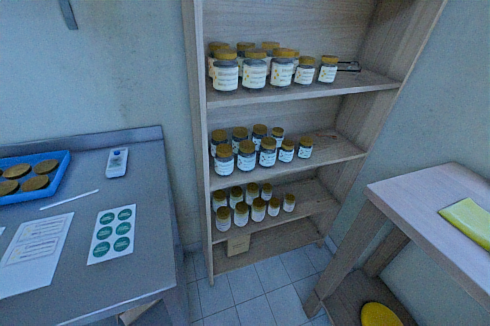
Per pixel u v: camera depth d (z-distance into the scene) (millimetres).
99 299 418
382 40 857
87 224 549
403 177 667
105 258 480
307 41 851
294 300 1229
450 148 759
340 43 905
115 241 512
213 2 672
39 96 670
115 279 448
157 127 844
